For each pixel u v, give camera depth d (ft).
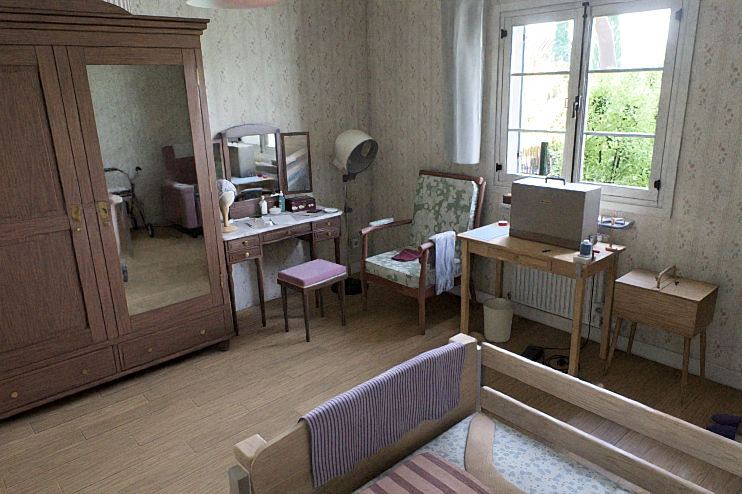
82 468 8.323
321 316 13.492
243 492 4.517
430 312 13.579
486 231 11.686
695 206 9.763
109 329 10.021
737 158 9.119
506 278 13.293
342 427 5.049
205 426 9.266
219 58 12.405
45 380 9.442
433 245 11.945
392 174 15.554
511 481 5.300
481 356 6.481
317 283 12.004
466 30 12.094
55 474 8.210
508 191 12.658
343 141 13.571
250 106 13.162
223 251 11.278
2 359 8.945
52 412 9.814
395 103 14.856
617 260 10.456
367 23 15.004
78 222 9.306
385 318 13.313
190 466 8.292
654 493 5.177
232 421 9.381
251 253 12.333
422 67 13.859
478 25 12.135
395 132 15.097
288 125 13.985
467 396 6.503
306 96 14.177
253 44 12.894
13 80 8.301
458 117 12.455
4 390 9.045
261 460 4.557
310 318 13.449
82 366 9.815
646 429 5.098
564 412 9.341
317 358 11.461
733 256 9.478
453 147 12.803
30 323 9.124
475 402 6.652
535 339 11.999
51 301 9.274
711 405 9.408
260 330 12.870
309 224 13.340
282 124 13.860
